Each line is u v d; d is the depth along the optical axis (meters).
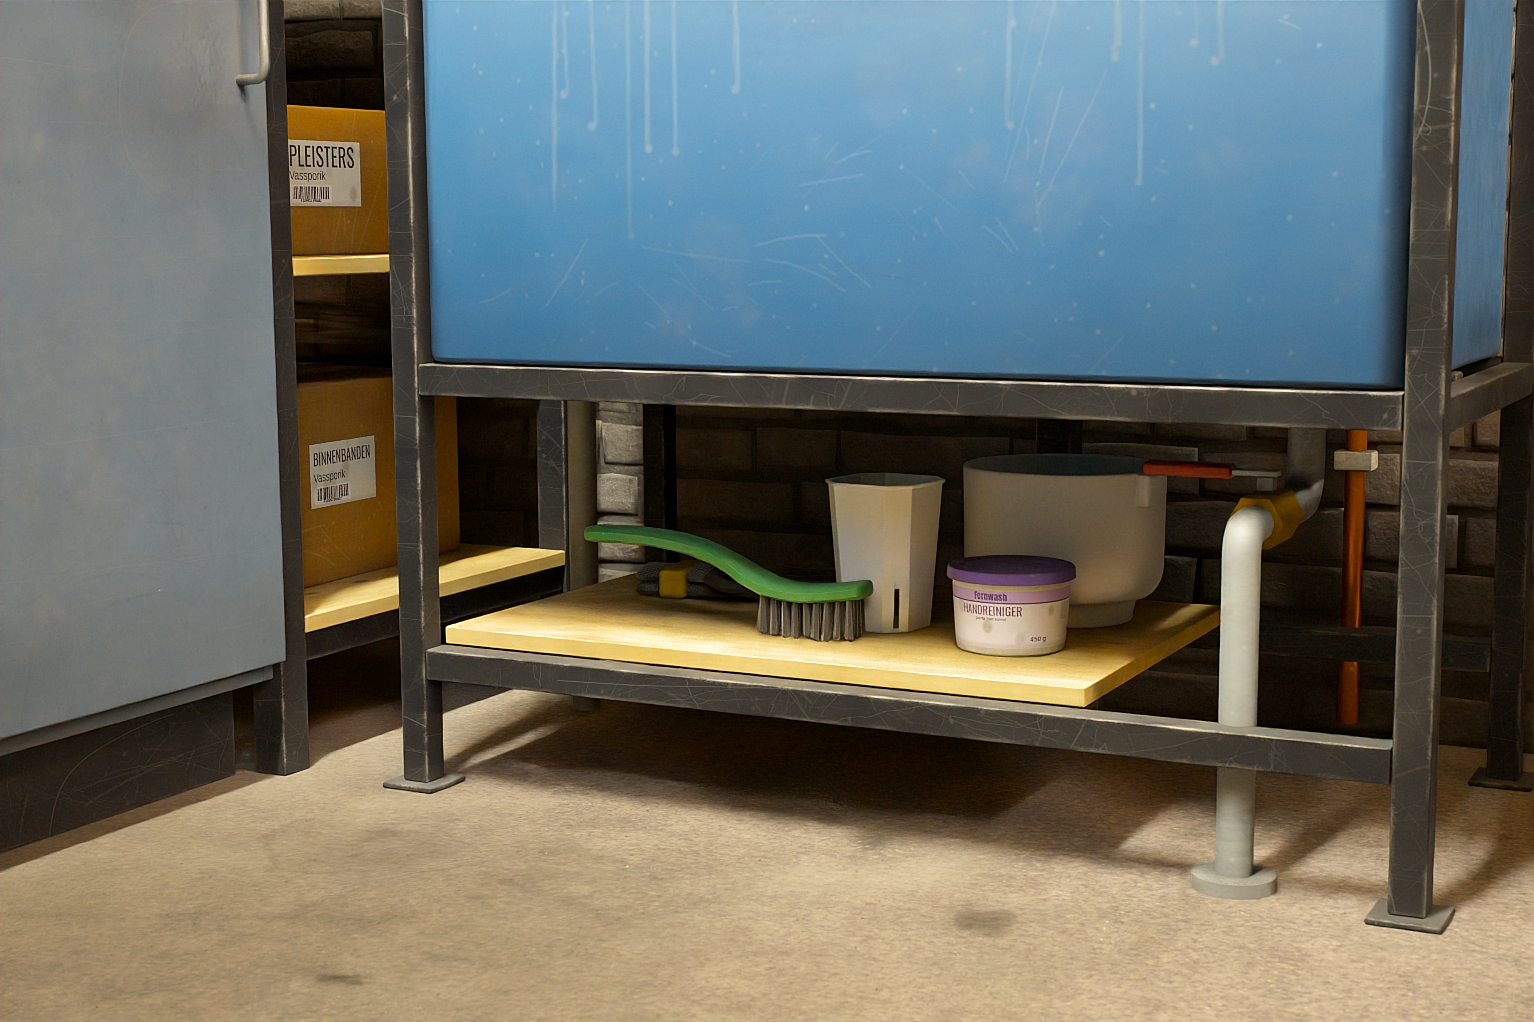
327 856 1.912
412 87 2.052
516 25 1.986
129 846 1.946
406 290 2.076
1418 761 1.689
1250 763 1.751
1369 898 1.776
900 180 1.831
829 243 1.868
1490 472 2.234
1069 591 1.999
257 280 2.094
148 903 1.782
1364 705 2.323
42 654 1.874
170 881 1.842
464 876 1.851
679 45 1.912
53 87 1.849
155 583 1.993
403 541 2.114
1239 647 1.766
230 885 1.829
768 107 1.879
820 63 1.852
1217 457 2.365
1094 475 2.057
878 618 2.088
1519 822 1.997
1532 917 1.725
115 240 1.924
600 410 2.721
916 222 1.829
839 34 1.841
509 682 2.076
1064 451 2.324
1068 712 1.830
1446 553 2.265
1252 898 1.775
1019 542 2.080
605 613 2.207
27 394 1.842
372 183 2.433
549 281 2.003
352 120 2.400
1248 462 2.350
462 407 2.818
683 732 2.370
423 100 2.068
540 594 2.599
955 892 1.798
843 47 1.840
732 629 2.116
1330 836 1.955
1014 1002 1.544
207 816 2.044
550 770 2.208
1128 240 1.747
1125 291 1.753
